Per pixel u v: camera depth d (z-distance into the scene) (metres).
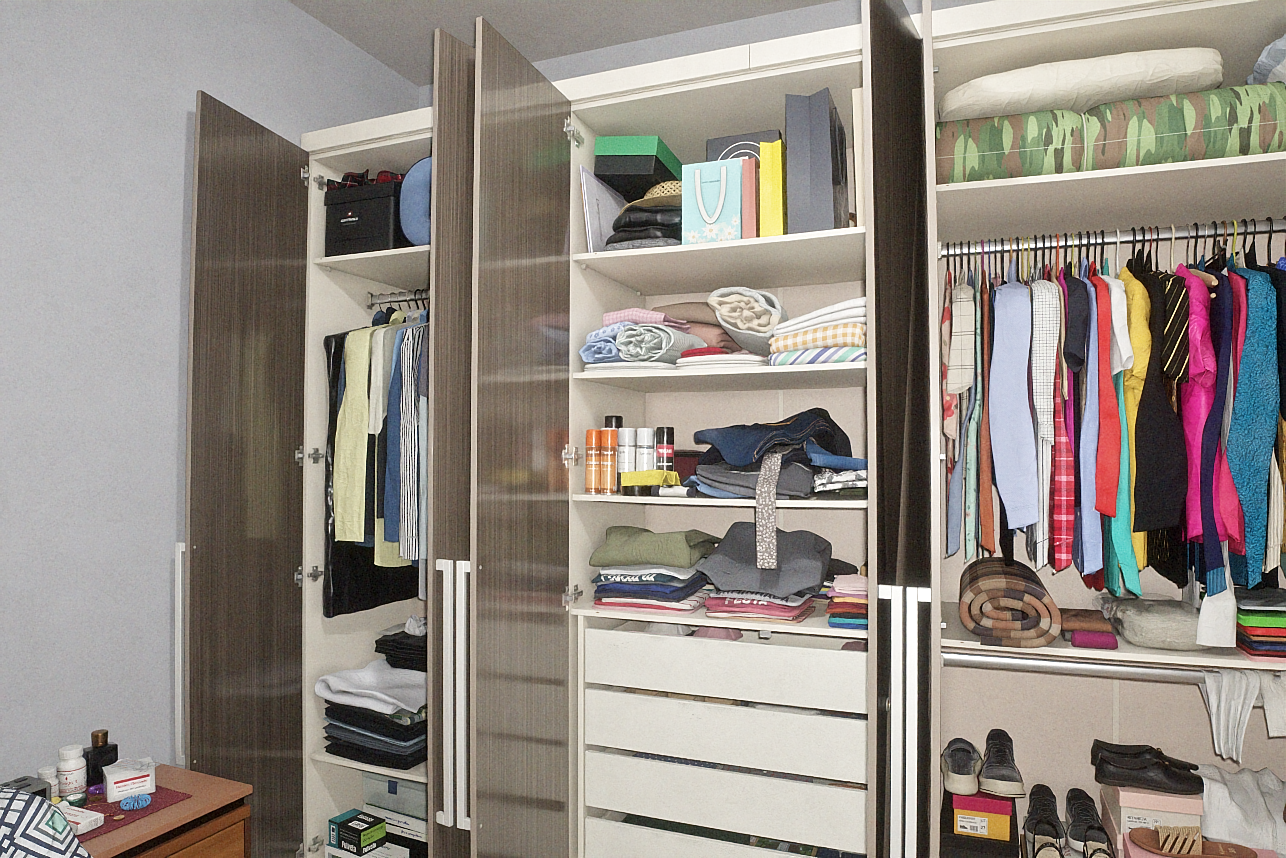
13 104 1.682
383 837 2.443
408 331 2.339
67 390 1.798
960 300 1.765
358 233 2.421
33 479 1.726
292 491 2.370
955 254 1.996
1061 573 2.139
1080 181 1.695
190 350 1.990
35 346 1.732
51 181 1.762
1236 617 1.602
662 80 2.008
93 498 1.853
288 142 2.349
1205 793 1.778
